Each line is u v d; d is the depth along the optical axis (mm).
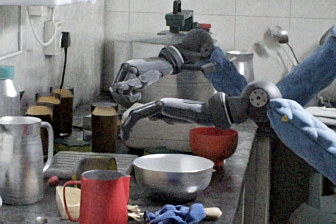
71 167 2057
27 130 1801
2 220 1707
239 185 2024
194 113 1546
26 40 2405
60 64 2768
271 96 1524
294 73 2135
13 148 1798
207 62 1983
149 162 1959
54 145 2322
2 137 1808
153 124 2299
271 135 2744
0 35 2191
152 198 1881
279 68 3319
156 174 1821
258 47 3317
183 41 1970
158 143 2305
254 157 2763
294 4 3274
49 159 1915
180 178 1816
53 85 2699
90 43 3161
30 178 1813
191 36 1957
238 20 3312
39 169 1830
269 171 2971
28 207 1801
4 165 1804
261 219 2822
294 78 2123
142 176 1846
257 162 2795
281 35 3077
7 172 1804
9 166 1801
